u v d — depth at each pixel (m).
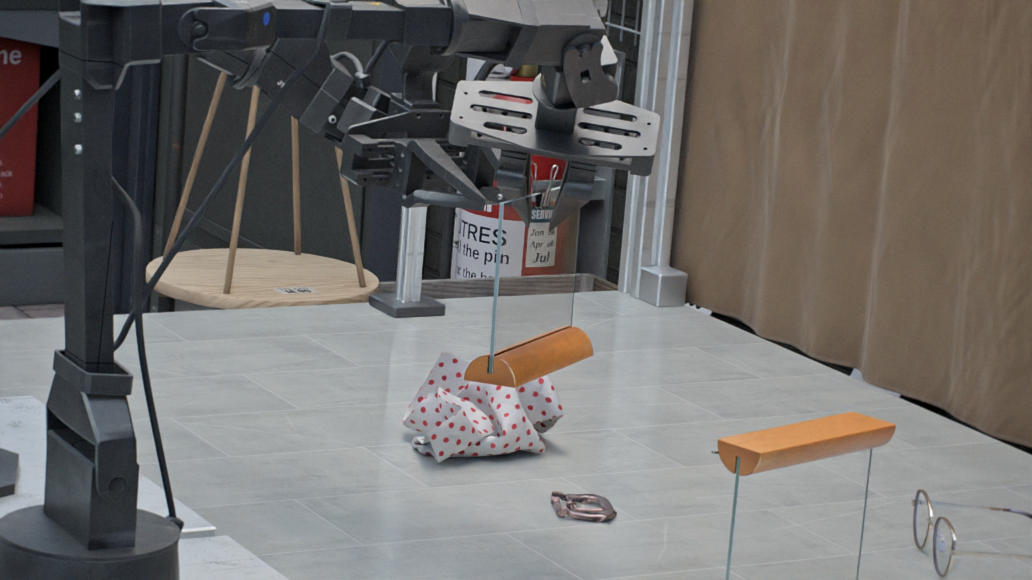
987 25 2.892
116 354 2.938
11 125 2.419
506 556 2.415
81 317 2.027
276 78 2.465
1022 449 3.740
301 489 2.550
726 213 3.290
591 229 4.573
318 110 2.482
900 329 3.017
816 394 2.998
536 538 2.468
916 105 2.976
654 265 3.359
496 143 2.243
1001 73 2.869
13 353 2.911
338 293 3.639
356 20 2.063
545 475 2.647
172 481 2.543
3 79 6.173
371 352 3.023
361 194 5.269
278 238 5.574
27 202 6.264
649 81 3.306
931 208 2.972
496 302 2.259
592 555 2.435
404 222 3.187
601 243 4.550
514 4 2.123
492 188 2.410
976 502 2.669
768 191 3.216
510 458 2.691
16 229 6.141
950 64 2.937
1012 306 2.861
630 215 3.351
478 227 4.517
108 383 2.024
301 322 3.123
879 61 3.049
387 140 2.392
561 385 2.955
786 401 2.962
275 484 2.558
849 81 3.071
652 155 2.231
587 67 2.161
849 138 3.080
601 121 2.246
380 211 5.067
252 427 2.724
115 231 6.095
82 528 2.042
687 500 2.606
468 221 4.532
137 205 6.051
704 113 3.307
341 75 2.482
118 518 2.040
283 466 2.612
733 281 3.294
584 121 2.244
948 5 2.932
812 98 3.139
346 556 2.384
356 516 2.488
